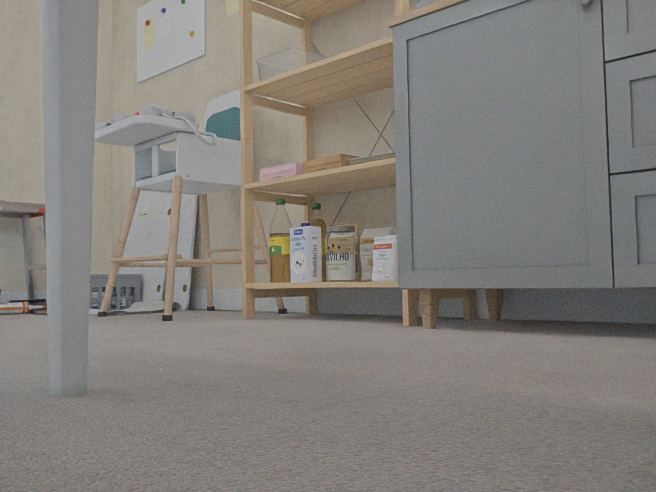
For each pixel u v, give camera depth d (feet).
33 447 1.676
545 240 4.526
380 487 1.307
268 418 1.980
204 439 1.730
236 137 8.491
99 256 11.558
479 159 4.907
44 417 2.052
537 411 2.015
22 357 3.763
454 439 1.684
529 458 1.497
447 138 5.110
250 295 7.286
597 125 4.285
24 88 10.763
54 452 1.622
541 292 6.050
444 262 5.095
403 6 5.874
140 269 10.341
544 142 4.553
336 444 1.654
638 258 4.098
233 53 9.440
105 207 11.690
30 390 2.582
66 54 2.476
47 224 2.508
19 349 4.234
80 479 1.395
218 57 9.689
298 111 7.996
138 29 11.250
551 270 4.473
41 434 1.820
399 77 5.438
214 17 9.789
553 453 1.535
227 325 6.204
